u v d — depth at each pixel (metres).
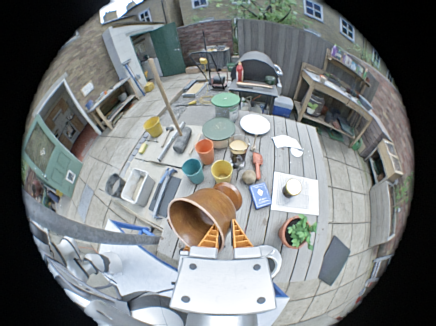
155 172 1.280
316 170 0.485
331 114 1.212
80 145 2.305
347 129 1.223
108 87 1.894
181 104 2.030
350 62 0.428
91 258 0.245
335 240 0.747
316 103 1.171
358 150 1.243
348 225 0.791
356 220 0.772
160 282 0.386
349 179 1.073
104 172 1.542
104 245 0.466
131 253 0.461
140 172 1.123
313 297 0.459
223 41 2.547
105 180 1.455
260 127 0.638
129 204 1.111
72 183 1.407
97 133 2.301
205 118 1.683
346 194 0.988
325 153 1.322
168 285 0.380
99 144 1.990
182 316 0.072
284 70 1.267
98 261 0.275
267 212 0.430
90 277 0.342
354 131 1.334
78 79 0.864
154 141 1.535
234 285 0.059
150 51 2.903
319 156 0.521
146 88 2.755
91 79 1.250
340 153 1.292
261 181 0.494
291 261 0.317
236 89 0.765
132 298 0.068
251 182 0.464
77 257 0.158
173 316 0.066
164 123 1.734
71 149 2.455
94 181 1.476
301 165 0.509
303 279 0.259
